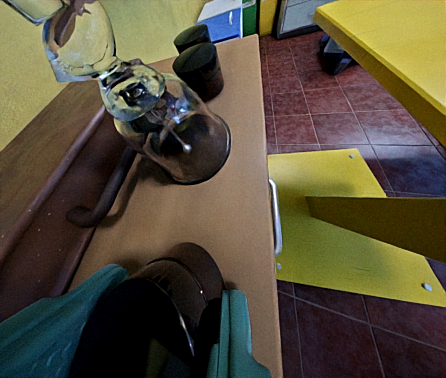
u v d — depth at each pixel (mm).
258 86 124
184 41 138
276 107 960
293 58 1167
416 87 65
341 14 113
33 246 69
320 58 1065
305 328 452
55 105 144
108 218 103
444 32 75
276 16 1442
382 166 607
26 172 87
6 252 61
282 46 1303
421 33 79
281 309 490
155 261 55
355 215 335
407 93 69
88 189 93
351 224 352
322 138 753
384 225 263
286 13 1132
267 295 57
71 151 85
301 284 506
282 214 626
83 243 92
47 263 75
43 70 231
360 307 438
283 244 572
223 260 68
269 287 58
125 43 389
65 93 155
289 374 416
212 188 89
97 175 98
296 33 1307
